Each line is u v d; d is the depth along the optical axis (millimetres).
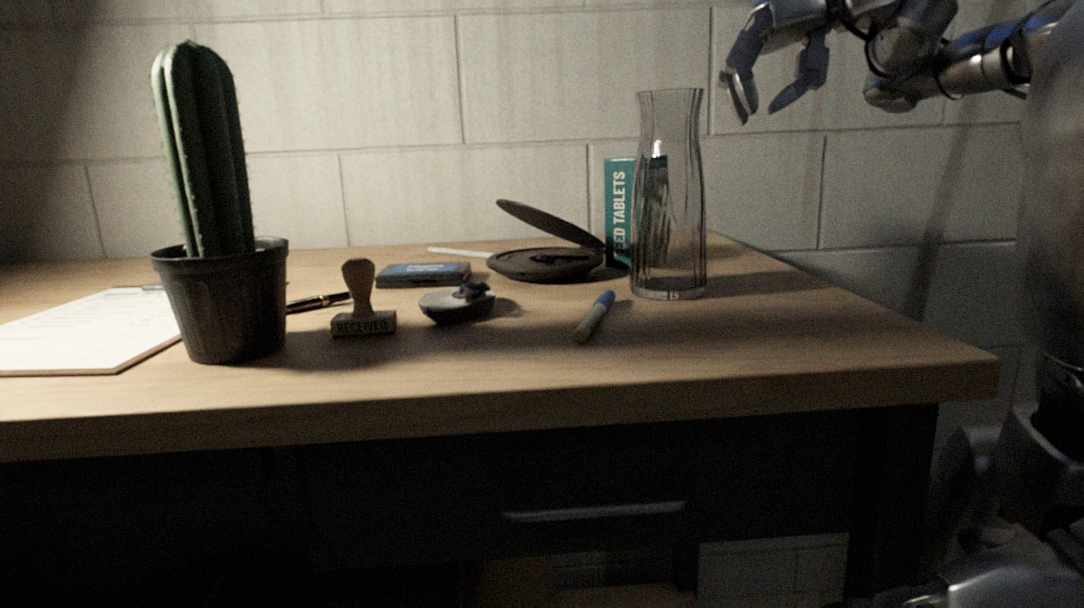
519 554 488
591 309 561
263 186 1007
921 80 703
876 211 1085
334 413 415
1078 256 445
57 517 1124
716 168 1048
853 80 1028
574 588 1234
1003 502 565
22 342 551
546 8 970
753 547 1239
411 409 418
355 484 464
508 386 424
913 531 505
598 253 769
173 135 463
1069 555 338
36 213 993
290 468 1131
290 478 1136
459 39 972
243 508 1144
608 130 1021
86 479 455
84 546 1142
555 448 467
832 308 576
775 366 441
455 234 1046
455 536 480
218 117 460
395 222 1035
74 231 1004
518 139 1015
